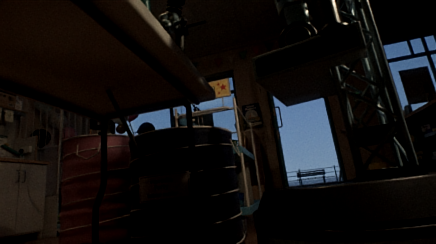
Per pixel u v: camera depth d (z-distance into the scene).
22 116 3.794
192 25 4.215
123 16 0.567
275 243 0.658
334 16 0.707
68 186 1.434
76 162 1.449
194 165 1.005
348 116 0.705
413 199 0.532
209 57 5.030
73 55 0.692
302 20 0.940
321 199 0.599
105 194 1.427
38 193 3.173
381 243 0.509
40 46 0.638
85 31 0.602
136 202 1.230
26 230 2.958
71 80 0.827
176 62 0.790
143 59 0.705
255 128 4.493
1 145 3.105
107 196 1.429
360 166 0.670
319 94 0.967
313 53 0.708
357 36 0.661
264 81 0.787
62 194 1.466
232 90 4.907
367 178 0.649
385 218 0.521
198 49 4.984
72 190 1.417
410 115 2.923
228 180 1.272
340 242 0.540
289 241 0.618
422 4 4.232
